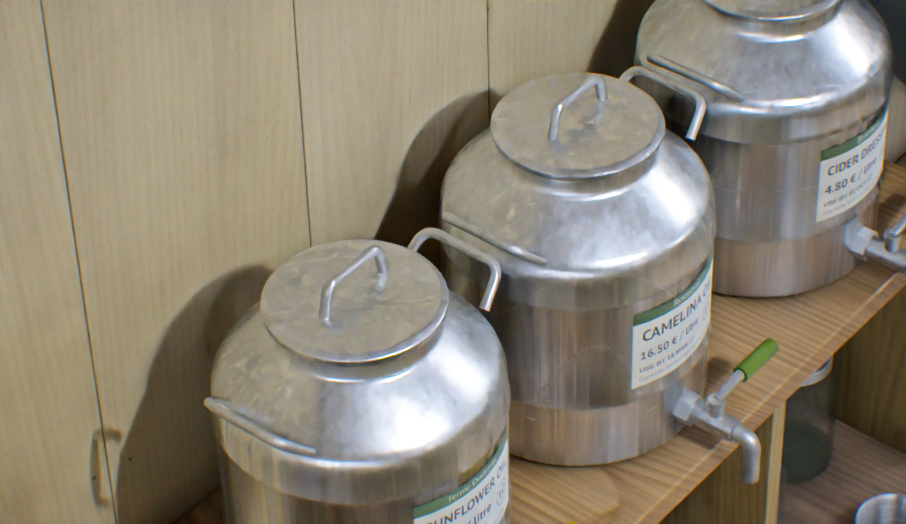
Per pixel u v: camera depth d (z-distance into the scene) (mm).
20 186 1998
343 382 2076
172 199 2156
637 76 2513
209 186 2189
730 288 2548
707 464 2396
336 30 2244
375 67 2313
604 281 2242
